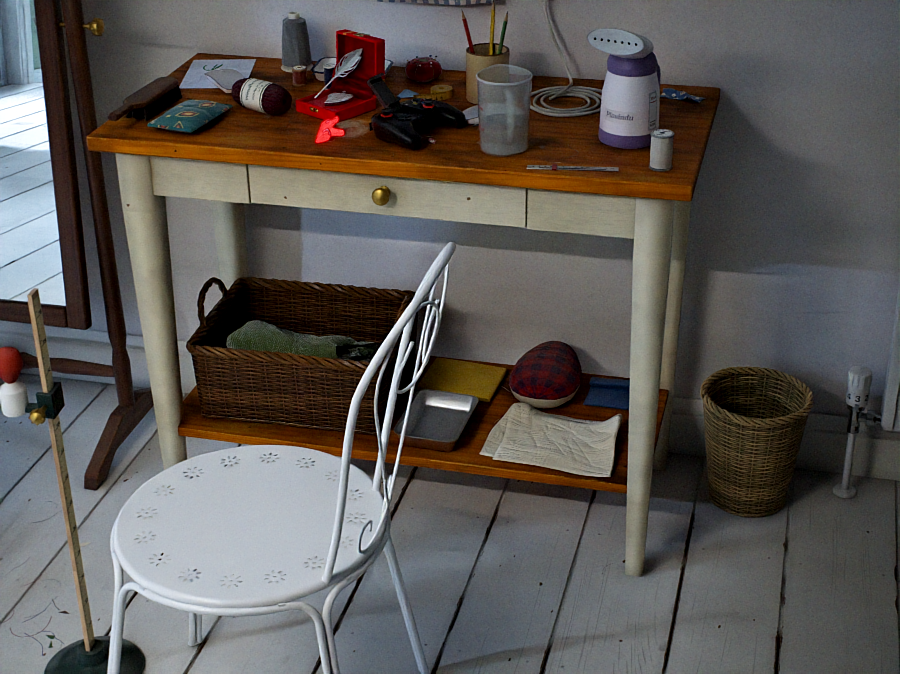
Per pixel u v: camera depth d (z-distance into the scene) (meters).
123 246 3.279
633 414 2.604
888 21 2.641
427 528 2.919
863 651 2.580
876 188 2.789
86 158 2.901
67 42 2.796
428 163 2.437
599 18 2.769
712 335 3.018
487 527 2.919
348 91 2.701
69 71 3.107
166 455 2.921
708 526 2.913
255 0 2.926
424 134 2.558
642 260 2.454
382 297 3.041
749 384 2.981
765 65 2.733
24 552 2.868
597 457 2.760
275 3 2.919
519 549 2.853
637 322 2.513
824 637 2.614
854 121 2.740
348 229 3.116
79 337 3.410
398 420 2.901
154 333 2.782
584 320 3.076
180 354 3.361
